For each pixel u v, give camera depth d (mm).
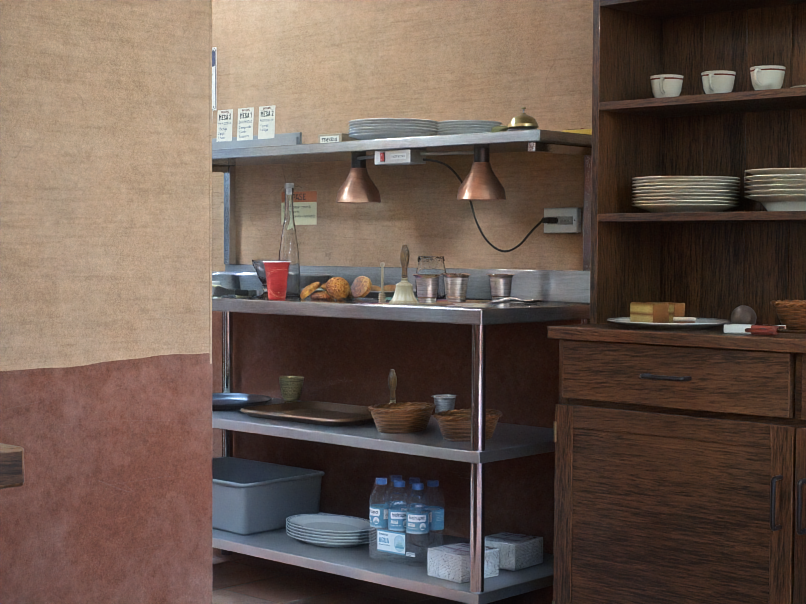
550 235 4153
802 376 3146
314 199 4797
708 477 3315
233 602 4391
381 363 4614
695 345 3312
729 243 3751
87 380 1923
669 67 3858
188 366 2047
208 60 2058
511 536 4033
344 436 3977
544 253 4169
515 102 4226
